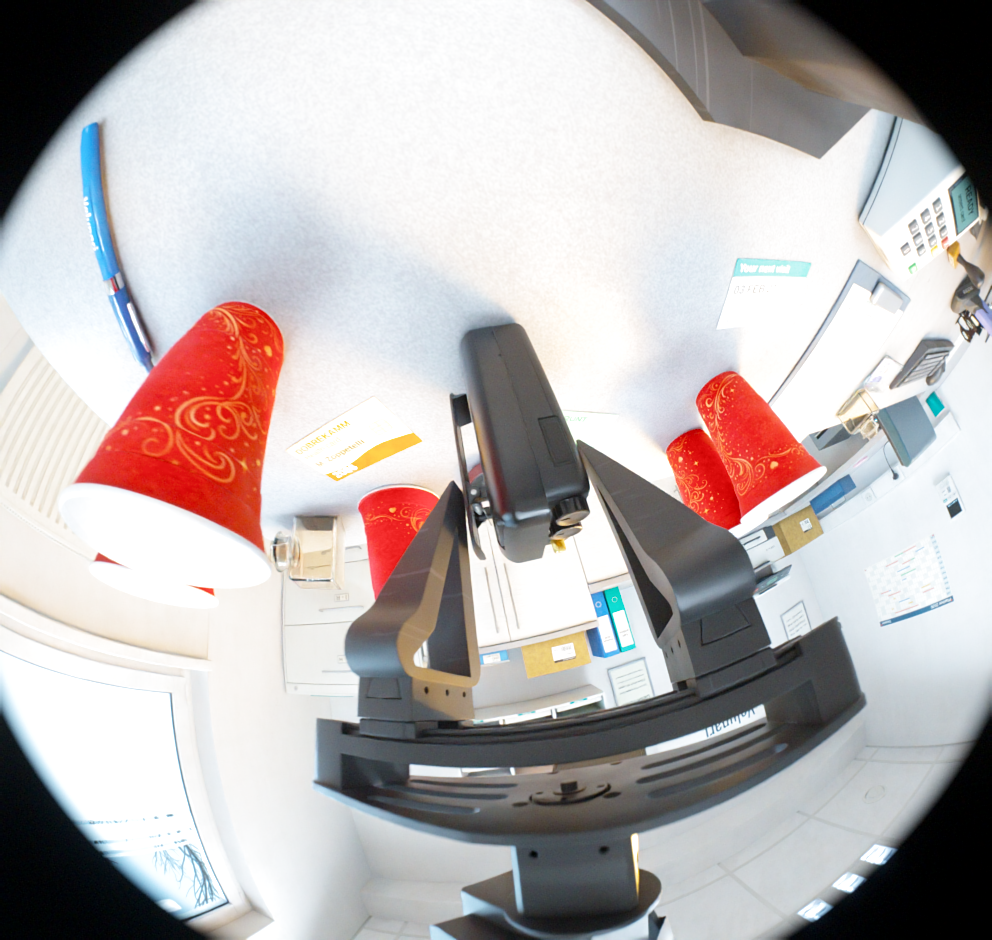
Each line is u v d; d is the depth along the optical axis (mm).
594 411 227
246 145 50
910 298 123
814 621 1337
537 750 51
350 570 1450
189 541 91
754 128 54
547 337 163
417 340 149
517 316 149
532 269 128
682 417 257
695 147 75
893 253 70
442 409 195
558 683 1468
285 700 1100
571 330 162
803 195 81
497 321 149
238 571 96
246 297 102
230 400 80
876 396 325
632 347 178
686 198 98
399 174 82
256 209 73
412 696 66
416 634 77
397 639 70
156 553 77
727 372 209
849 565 1144
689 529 69
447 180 88
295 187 73
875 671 743
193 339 76
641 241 119
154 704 478
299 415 170
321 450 200
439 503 118
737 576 52
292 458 201
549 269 129
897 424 419
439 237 108
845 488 1006
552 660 1257
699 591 54
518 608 1300
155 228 55
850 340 184
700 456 260
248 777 623
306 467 213
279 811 632
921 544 603
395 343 148
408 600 86
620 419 242
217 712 684
